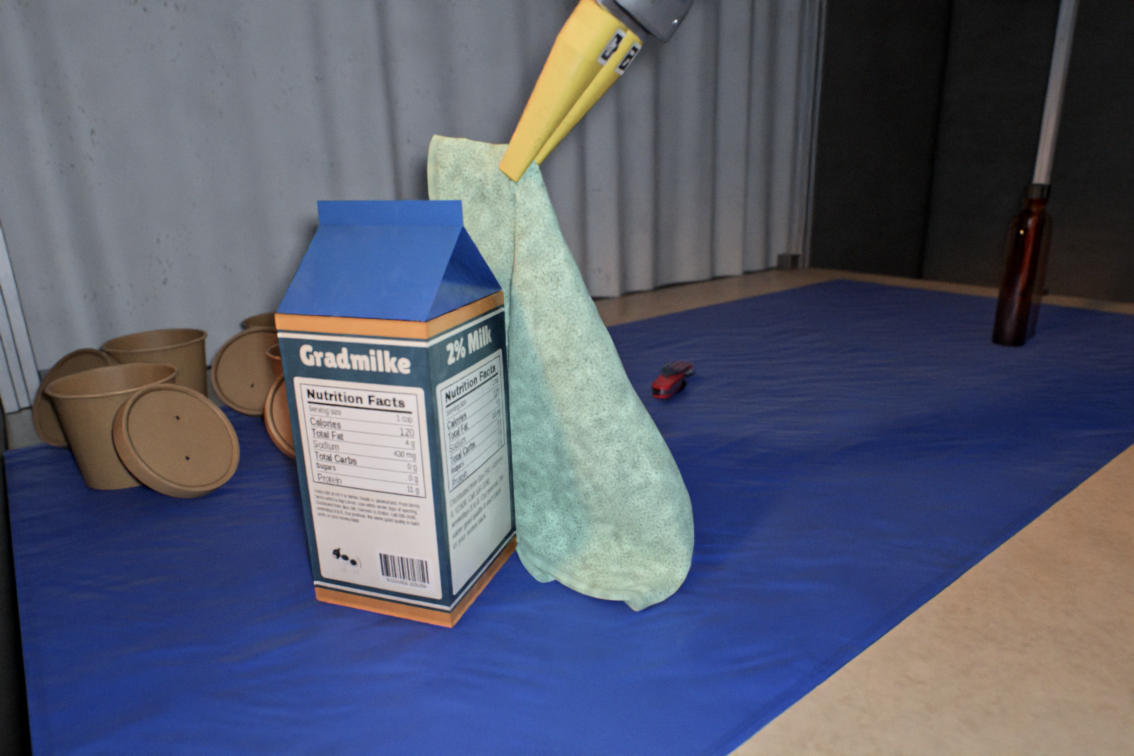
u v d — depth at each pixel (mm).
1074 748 329
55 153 852
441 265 386
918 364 920
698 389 842
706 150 1506
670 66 1415
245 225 987
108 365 707
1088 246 1959
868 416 744
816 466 628
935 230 2261
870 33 1880
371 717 356
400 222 409
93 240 878
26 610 450
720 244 1611
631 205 1418
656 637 410
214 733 348
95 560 505
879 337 1057
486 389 441
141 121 891
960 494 571
